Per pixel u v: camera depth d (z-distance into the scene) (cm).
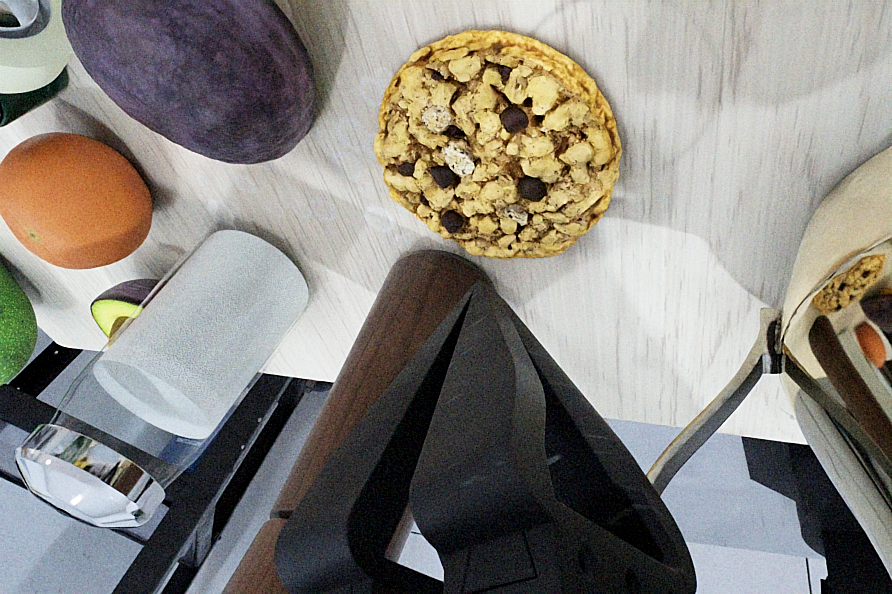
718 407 15.3
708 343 23.0
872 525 12.3
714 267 20.3
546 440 11.3
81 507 19.5
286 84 17.1
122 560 211.9
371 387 19.3
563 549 6.9
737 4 14.5
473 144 18.6
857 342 12.4
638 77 16.6
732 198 18.2
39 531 183.9
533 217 19.9
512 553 7.2
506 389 8.5
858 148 16.0
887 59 14.3
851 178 16.0
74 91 24.6
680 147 17.6
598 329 24.5
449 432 8.7
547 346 26.4
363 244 25.5
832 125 15.8
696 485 63.7
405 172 20.5
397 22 17.7
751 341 22.2
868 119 15.4
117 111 24.6
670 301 22.1
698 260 20.3
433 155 19.4
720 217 18.9
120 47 15.0
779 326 16.5
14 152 23.6
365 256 26.1
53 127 26.8
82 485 19.0
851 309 12.7
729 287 20.7
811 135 16.1
